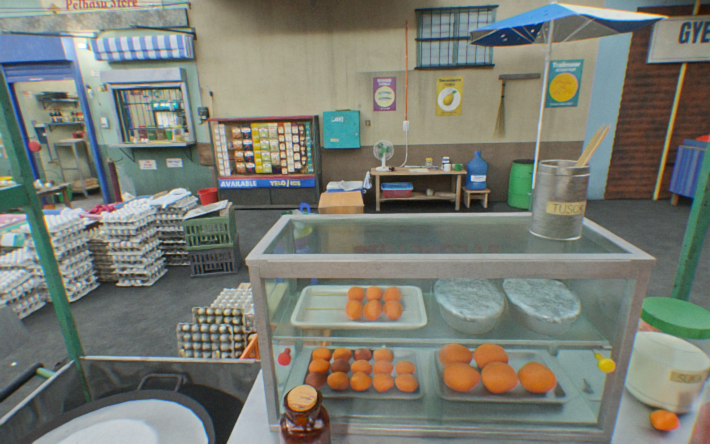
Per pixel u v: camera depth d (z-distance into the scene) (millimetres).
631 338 523
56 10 4811
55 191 4299
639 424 611
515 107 4811
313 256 526
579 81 4668
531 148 4951
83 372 875
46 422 760
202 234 3057
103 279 3124
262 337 564
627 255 497
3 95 696
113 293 2937
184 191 3456
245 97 5001
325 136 4859
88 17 4784
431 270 508
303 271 521
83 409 731
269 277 533
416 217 693
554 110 4790
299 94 4942
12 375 2058
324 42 4731
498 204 5031
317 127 4942
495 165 5049
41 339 2375
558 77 4670
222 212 3070
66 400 808
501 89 4758
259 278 534
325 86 4890
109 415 704
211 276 3167
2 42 4803
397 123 4970
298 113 5017
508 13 4497
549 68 4647
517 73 4689
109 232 2901
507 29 4020
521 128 4883
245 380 826
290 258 521
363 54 4743
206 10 4712
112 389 860
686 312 620
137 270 2999
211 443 653
